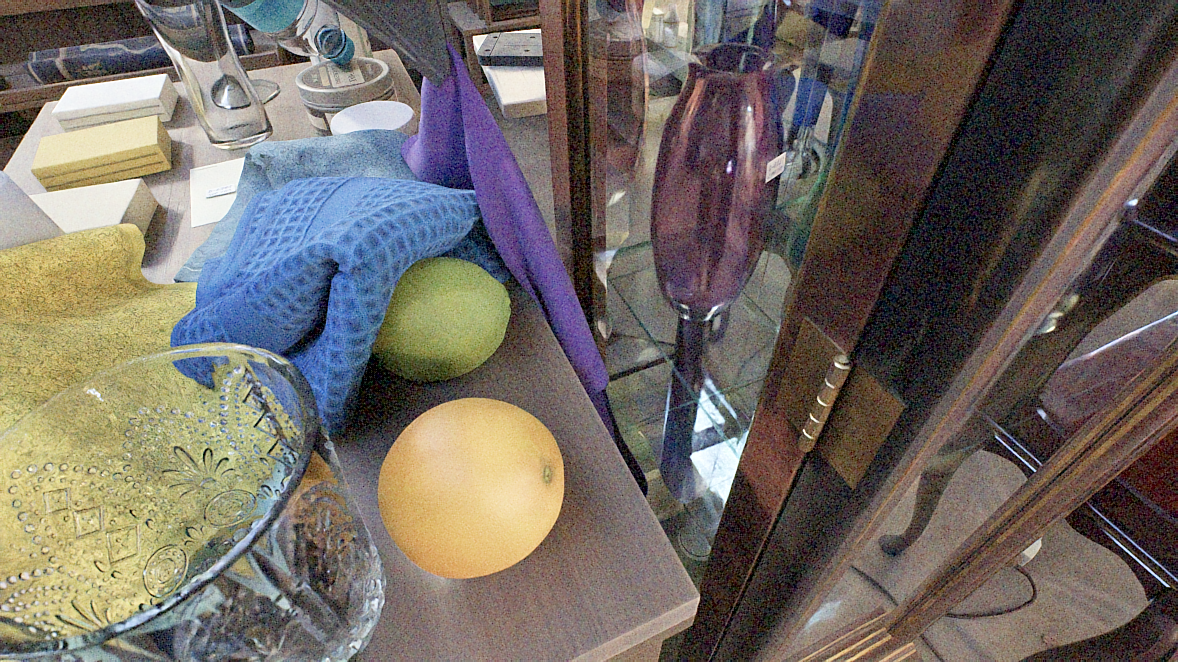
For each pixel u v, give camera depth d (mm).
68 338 253
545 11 347
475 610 210
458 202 281
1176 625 606
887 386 177
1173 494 658
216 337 254
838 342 191
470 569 188
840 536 227
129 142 442
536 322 321
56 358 239
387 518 190
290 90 568
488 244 335
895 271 164
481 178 282
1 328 242
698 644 451
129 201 380
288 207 315
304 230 299
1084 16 104
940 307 151
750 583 322
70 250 281
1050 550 1025
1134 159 113
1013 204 125
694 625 445
